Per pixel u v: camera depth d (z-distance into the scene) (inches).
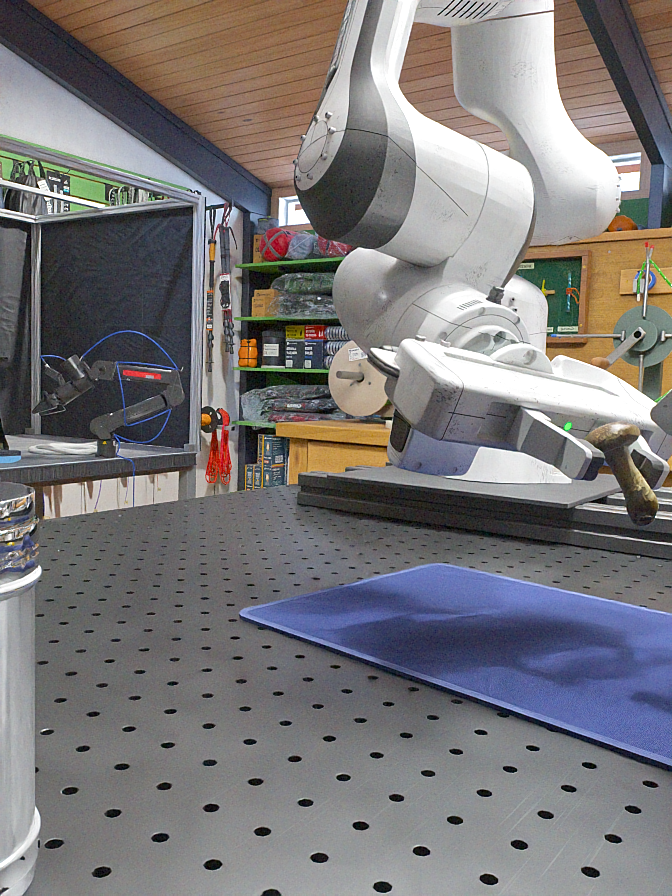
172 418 122.03
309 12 134.03
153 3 139.25
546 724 15.11
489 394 17.10
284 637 19.83
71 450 106.84
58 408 106.50
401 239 21.77
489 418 17.82
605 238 92.67
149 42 150.78
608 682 17.23
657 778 13.31
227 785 12.63
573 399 18.78
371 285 23.93
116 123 165.62
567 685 16.98
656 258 90.07
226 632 20.07
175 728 14.59
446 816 11.94
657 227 144.36
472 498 34.57
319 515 37.29
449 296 21.68
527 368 20.30
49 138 153.63
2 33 141.78
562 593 24.41
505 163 22.56
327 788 12.64
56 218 131.81
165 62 156.34
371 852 10.98
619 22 116.73
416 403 17.30
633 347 74.35
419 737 14.54
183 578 25.17
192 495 118.71
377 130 19.95
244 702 15.84
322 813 11.91
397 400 18.06
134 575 25.34
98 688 16.30
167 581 24.75
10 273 133.30
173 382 105.21
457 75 35.09
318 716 15.30
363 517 37.14
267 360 193.34
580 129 153.15
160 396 105.75
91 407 132.09
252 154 187.21
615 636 20.40
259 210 200.59
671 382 89.86
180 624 20.59
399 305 22.72
